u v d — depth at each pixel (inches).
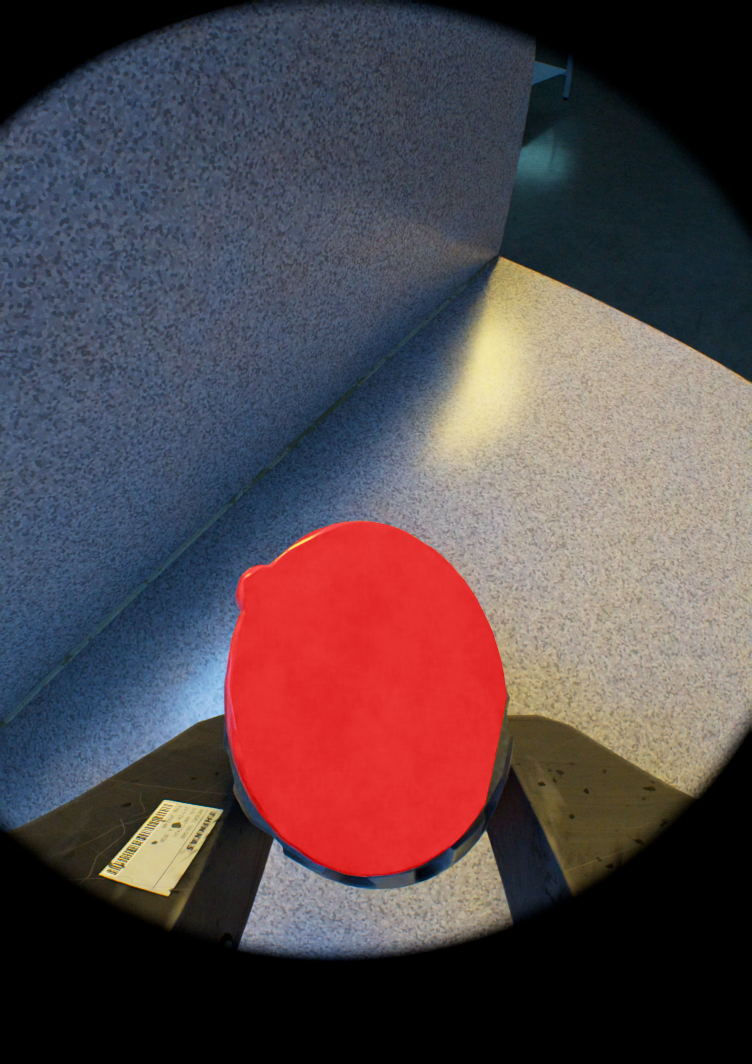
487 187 8.75
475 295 10.64
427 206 7.59
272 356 6.90
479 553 7.51
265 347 6.65
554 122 90.40
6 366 3.90
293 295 6.43
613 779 2.25
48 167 3.14
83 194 3.51
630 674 6.26
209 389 6.27
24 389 4.18
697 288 59.07
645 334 9.52
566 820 1.97
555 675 6.42
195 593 7.70
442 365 9.64
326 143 5.13
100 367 4.73
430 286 9.51
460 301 10.59
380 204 6.62
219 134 4.08
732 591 6.60
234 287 5.51
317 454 8.85
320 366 8.11
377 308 8.41
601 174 76.85
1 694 6.42
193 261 4.83
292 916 5.17
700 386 8.67
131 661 7.22
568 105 96.31
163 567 7.92
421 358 9.80
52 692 7.05
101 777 6.32
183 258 4.71
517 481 8.09
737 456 7.78
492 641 2.06
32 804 6.12
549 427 8.58
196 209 4.45
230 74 3.72
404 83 5.35
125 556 7.01
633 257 63.46
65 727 6.74
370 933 4.95
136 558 7.27
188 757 2.73
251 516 8.33
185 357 5.59
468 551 7.55
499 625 6.89
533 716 3.12
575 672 6.40
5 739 6.68
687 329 55.22
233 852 2.19
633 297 59.04
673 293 58.87
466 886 5.16
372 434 8.95
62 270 3.79
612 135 86.36
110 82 3.02
